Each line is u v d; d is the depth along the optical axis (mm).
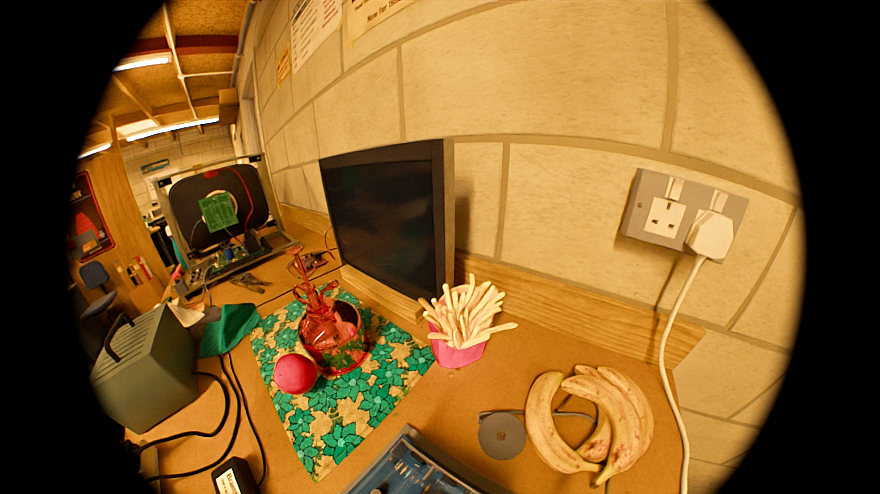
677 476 75
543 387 217
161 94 838
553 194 266
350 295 446
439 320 252
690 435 185
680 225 144
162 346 150
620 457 108
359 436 187
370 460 165
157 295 1135
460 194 362
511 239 339
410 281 377
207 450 116
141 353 110
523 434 176
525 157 268
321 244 736
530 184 281
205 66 915
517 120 250
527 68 205
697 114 104
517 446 166
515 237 332
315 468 144
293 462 145
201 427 138
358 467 156
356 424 201
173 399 136
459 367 283
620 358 252
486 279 383
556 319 320
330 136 537
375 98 378
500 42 204
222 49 751
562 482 126
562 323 316
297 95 573
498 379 262
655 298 213
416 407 230
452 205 275
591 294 272
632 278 231
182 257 543
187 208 447
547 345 306
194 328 277
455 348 260
